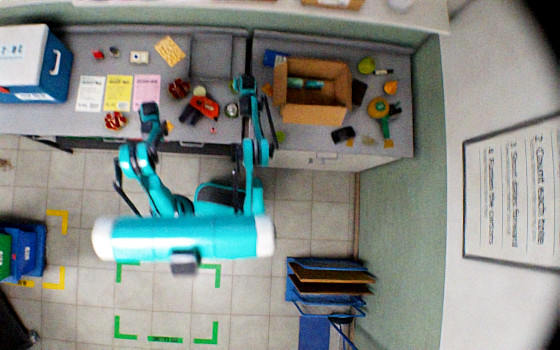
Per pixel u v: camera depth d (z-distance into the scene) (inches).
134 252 22.89
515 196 40.01
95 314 95.19
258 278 98.47
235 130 65.54
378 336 79.48
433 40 60.97
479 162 47.75
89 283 95.82
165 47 66.02
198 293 97.26
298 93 66.61
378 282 82.44
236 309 97.45
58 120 63.91
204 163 100.29
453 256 53.57
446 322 53.51
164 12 60.39
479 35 47.27
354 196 101.85
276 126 66.02
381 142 66.88
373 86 67.74
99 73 65.05
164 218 24.26
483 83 47.10
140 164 33.85
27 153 97.74
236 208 42.01
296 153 73.61
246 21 62.88
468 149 50.50
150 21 63.60
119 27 63.86
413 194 68.32
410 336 64.70
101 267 96.38
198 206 54.17
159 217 24.42
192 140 65.12
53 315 94.43
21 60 52.15
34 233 89.16
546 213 34.39
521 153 39.07
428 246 61.49
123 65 65.42
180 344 95.83
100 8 58.58
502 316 40.63
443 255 56.42
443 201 57.53
